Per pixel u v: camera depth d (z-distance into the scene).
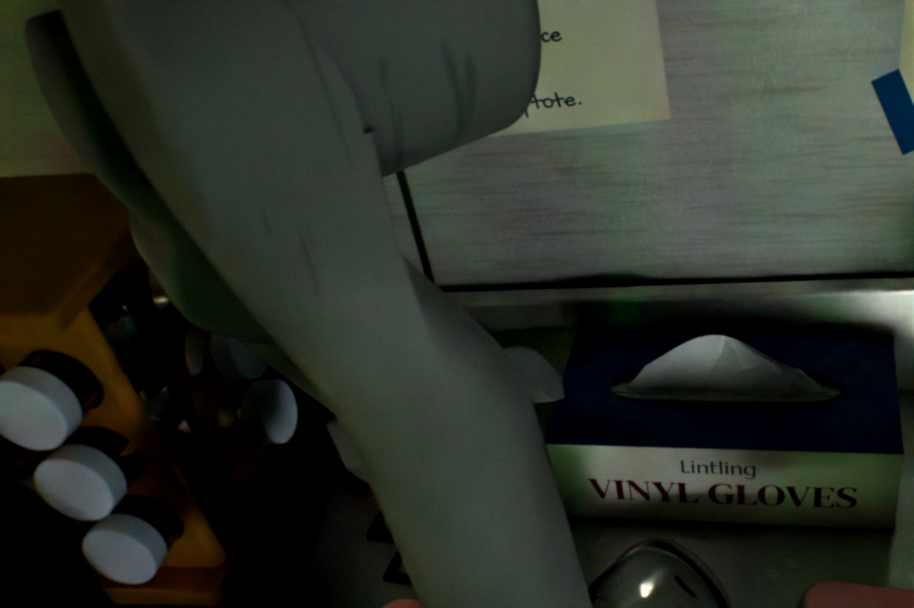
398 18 0.168
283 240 0.179
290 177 0.170
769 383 0.687
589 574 0.671
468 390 0.216
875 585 0.638
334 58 0.164
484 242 0.758
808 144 0.678
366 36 0.166
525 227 0.745
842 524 0.675
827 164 0.687
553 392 0.583
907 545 0.661
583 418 0.683
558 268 0.767
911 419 0.754
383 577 0.685
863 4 0.614
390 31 0.168
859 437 0.639
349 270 0.190
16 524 0.527
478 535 0.235
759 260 0.743
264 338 0.431
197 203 0.166
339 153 0.172
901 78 0.637
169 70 0.150
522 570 0.245
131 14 0.148
